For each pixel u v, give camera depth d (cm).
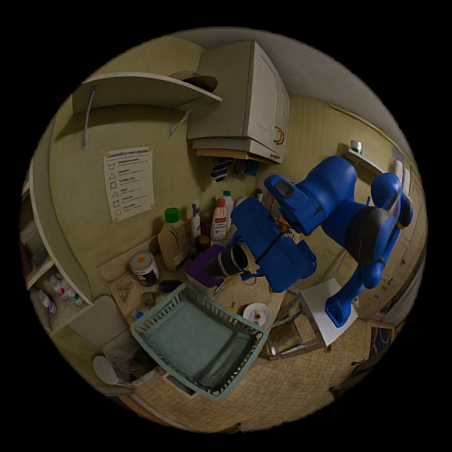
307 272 17.2
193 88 20.5
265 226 23.3
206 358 24.7
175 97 24.7
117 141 26.1
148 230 54.5
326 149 67.6
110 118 18.3
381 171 29.7
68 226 20.4
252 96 26.9
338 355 47.8
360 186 59.5
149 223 53.7
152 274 42.7
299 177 93.7
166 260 49.7
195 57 17.3
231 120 35.3
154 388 31.9
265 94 31.8
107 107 14.1
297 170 92.1
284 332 97.1
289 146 86.2
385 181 10.6
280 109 50.5
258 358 74.6
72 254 22.2
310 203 16.7
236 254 27.0
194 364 22.3
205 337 31.1
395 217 7.2
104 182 29.3
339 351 52.1
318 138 67.1
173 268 51.9
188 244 57.8
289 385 39.3
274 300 45.0
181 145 49.8
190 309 39.5
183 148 51.6
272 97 37.3
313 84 27.7
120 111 19.5
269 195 113.6
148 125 32.2
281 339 90.3
